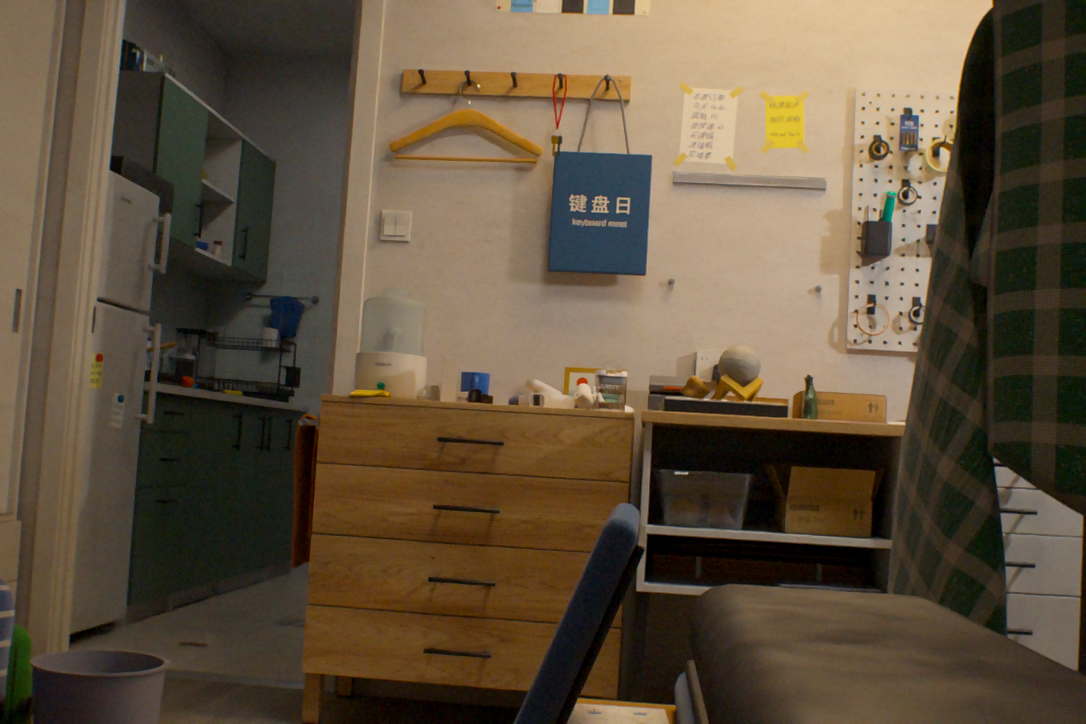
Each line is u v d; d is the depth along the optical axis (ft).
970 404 1.825
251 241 19.177
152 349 14.459
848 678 0.633
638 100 10.802
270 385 18.918
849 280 10.446
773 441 10.380
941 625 0.881
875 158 10.391
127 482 12.934
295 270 20.062
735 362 8.963
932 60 10.609
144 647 12.082
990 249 1.793
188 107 16.282
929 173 10.332
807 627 0.830
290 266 20.075
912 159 10.485
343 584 9.254
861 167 10.586
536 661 9.084
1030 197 1.751
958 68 10.584
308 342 19.943
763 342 10.534
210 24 19.069
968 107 2.042
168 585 14.346
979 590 1.741
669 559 9.396
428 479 9.265
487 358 10.726
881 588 9.003
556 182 10.613
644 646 8.704
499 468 9.226
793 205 10.609
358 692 10.542
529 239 10.782
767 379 10.505
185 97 16.157
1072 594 8.387
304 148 20.235
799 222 10.592
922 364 1.996
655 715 5.433
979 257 1.846
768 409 8.695
